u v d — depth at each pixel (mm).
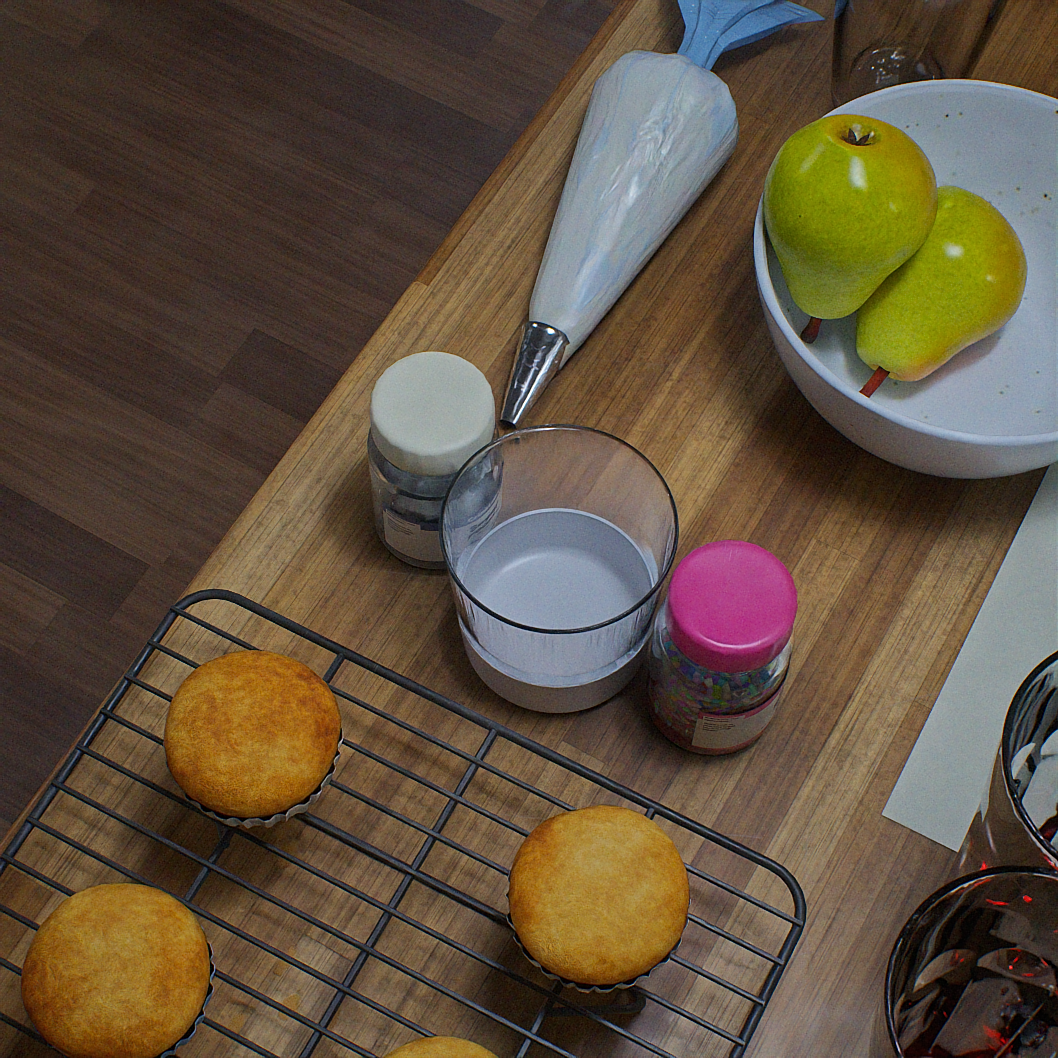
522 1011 763
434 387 781
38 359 1983
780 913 731
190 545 1890
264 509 861
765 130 961
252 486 1921
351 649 832
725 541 752
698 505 866
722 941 777
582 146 908
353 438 878
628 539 820
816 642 837
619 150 895
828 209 796
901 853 795
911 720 821
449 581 847
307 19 2191
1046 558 856
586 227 888
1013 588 849
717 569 747
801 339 871
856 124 811
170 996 671
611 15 993
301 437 878
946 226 842
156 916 682
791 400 891
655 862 694
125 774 752
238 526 857
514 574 845
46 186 2081
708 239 931
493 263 922
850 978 771
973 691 827
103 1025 666
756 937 778
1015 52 987
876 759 813
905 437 799
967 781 809
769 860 742
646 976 694
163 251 2045
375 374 894
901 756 814
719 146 909
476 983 768
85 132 2114
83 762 806
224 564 849
